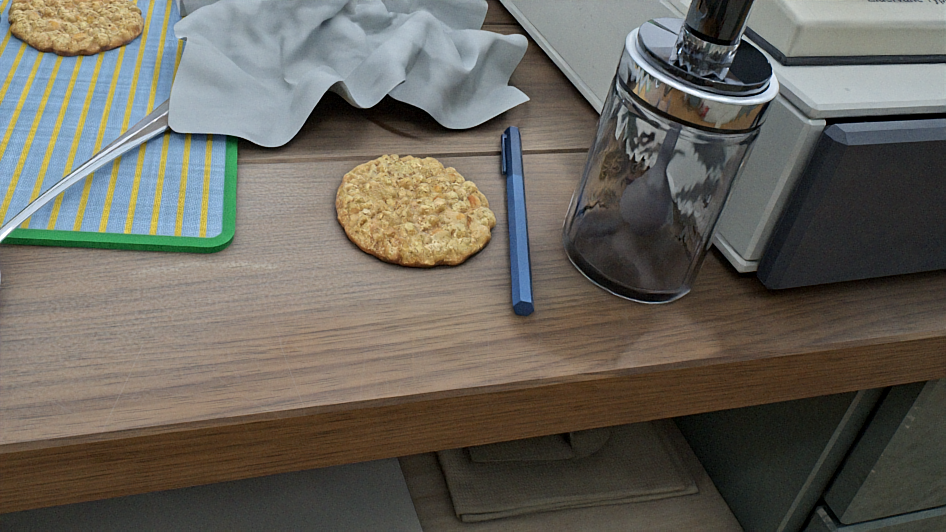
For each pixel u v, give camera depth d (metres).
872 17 0.434
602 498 0.617
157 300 0.370
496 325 0.389
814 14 0.424
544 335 0.388
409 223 0.422
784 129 0.409
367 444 0.354
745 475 0.618
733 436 0.630
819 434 0.559
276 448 0.340
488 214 0.440
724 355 0.395
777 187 0.413
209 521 0.557
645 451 0.657
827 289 0.446
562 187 0.486
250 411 0.331
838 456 0.560
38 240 0.386
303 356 0.357
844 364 0.421
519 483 0.617
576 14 0.571
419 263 0.409
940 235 0.438
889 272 0.440
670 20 0.412
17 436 0.307
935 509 0.590
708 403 0.406
